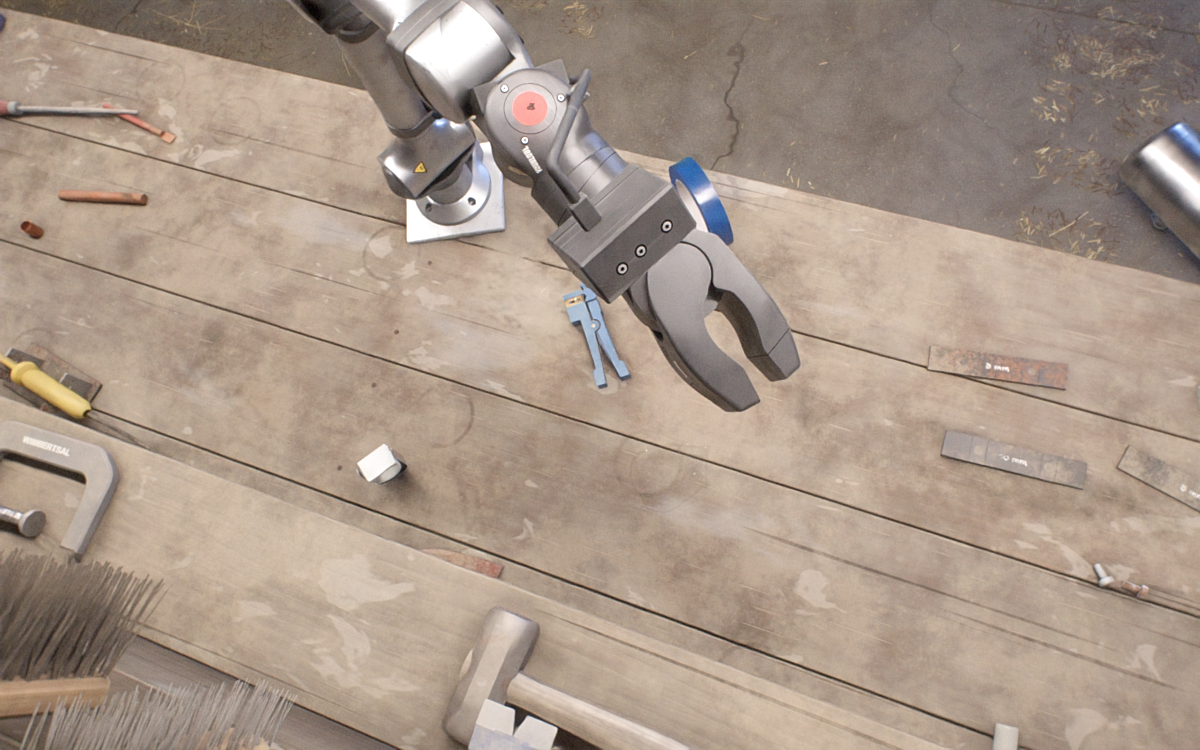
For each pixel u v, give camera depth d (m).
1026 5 2.139
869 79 2.147
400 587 0.742
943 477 0.986
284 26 2.489
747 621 0.976
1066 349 1.004
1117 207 1.959
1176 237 1.919
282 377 1.155
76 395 1.138
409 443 1.100
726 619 0.980
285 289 1.192
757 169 2.126
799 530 0.995
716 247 0.577
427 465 1.088
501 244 1.159
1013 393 1.000
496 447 1.080
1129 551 0.935
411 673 0.720
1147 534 0.937
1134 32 2.071
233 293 1.204
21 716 0.418
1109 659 0.909
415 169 1.054
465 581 0.734
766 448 1.027
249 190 1.248
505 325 1.125
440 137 1.047
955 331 1.030
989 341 1.021
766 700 0.671
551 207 0.603
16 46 1.401
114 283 1.240
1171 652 0.902
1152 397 0.975
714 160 2.152
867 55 2.166
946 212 2.019
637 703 0.685
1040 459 0.970
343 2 0.784
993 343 1.019
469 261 1.159
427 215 1.166
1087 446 0.971
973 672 0.926
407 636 0.729
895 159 2.076
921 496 0.984
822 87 2.161
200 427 1.154
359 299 1.170
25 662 0.420
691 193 1.014
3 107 1.340
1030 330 1.017
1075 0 2.119
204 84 1.317
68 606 0.445
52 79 1.368
